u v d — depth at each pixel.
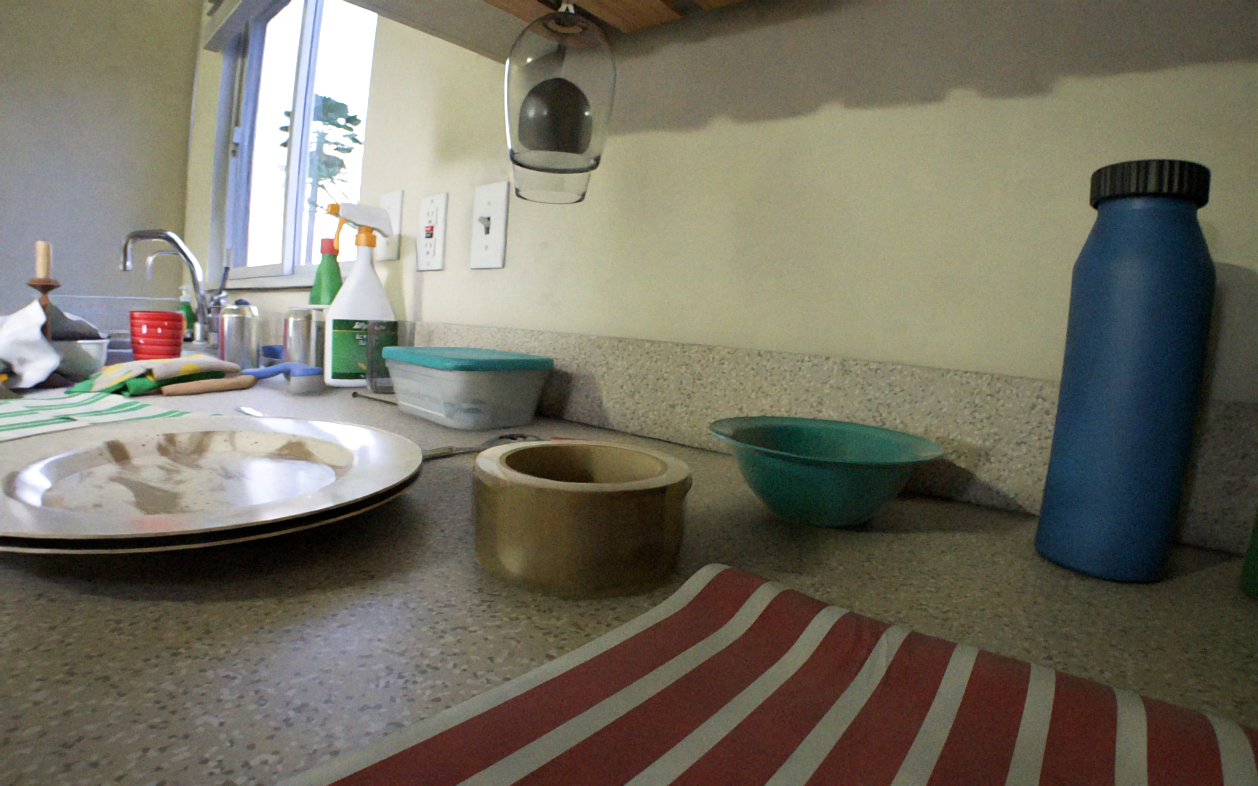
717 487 0.439
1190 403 0.258
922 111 0.440
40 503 0.248
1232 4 0.307
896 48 0.447
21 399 0.526
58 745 0.124
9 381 0.603
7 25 1.425
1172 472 0.261
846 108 0.480
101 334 0.757
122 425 0.370
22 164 1.515
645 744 0.150
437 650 0.198
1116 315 0.269
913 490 0.448
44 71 1.516
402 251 0.923
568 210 0.689
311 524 0.244
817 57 0.491
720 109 0.556
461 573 0.263
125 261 1.121
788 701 0.172
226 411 0.586
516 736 0.146
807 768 0.142
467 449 0.492
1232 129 0.314
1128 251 0.264
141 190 1.792
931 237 0.446
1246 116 0.309
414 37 0.891
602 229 0.658
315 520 0.255
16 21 1.440
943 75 0.427
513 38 0.662
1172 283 0.251
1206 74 0.319
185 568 0.231
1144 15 0.337
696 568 0.288
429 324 0.846
